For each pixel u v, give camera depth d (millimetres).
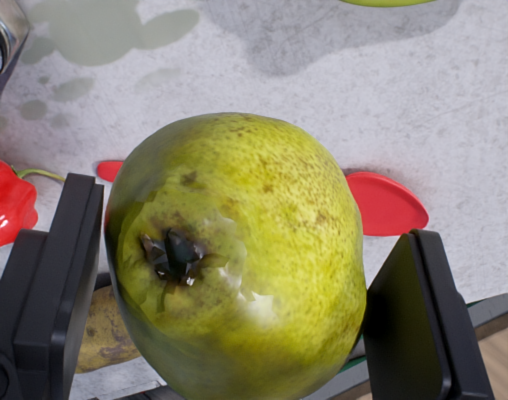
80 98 249
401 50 233
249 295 106
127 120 256
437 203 283
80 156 269
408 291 122
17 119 257
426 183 275
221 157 115
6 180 253
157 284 109
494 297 531
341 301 121
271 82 243
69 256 101
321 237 118
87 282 115
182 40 232
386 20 225
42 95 249
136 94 248
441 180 274
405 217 277
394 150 264
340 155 266
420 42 231
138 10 224
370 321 139
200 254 107
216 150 116
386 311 131
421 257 123
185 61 237
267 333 109
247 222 108
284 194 116
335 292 119
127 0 220
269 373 115
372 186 270
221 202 108
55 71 241
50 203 287
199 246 107
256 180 114
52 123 258
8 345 96
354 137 260
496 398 571
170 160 116
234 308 105
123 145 264
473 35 228
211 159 115
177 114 254
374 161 268
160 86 245
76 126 258
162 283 109
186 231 108
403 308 123
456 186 276
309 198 120
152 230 109
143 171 118
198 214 107
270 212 112
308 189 120
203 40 232
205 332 106
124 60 238
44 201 287
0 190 250
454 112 251
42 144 265
